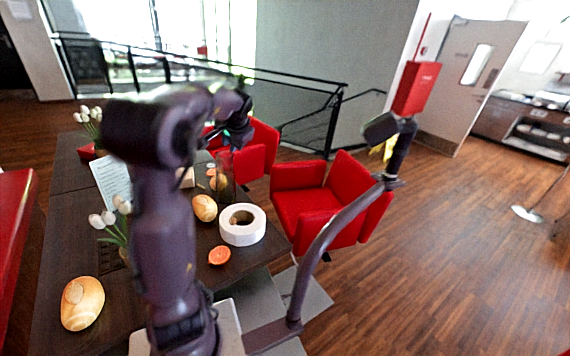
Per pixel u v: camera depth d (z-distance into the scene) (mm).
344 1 3861
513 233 2533
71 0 5447
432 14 3287
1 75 4224
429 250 2212
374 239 2266
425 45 3562
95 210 826
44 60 4176
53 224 757
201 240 758
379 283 1865
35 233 1510
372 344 1490
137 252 259
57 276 614
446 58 3840
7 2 3644
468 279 1976
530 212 2830
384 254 2120
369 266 1994
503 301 1832
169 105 216
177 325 336
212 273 663
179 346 361
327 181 1466
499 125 4737
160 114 205
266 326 499
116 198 545
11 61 4212
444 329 1610
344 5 3878
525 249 2342
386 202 1048
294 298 440
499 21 3239
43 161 2856
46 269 628
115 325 532
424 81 3631
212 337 407
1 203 1259
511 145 4716
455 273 2016
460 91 3787
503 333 1624
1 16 3913
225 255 684
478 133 5044
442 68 3918
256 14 5879
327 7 4153
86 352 486
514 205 2977
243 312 685
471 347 1529
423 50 3526
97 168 730
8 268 986
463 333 1599
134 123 202
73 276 618
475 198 3054
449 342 1542
